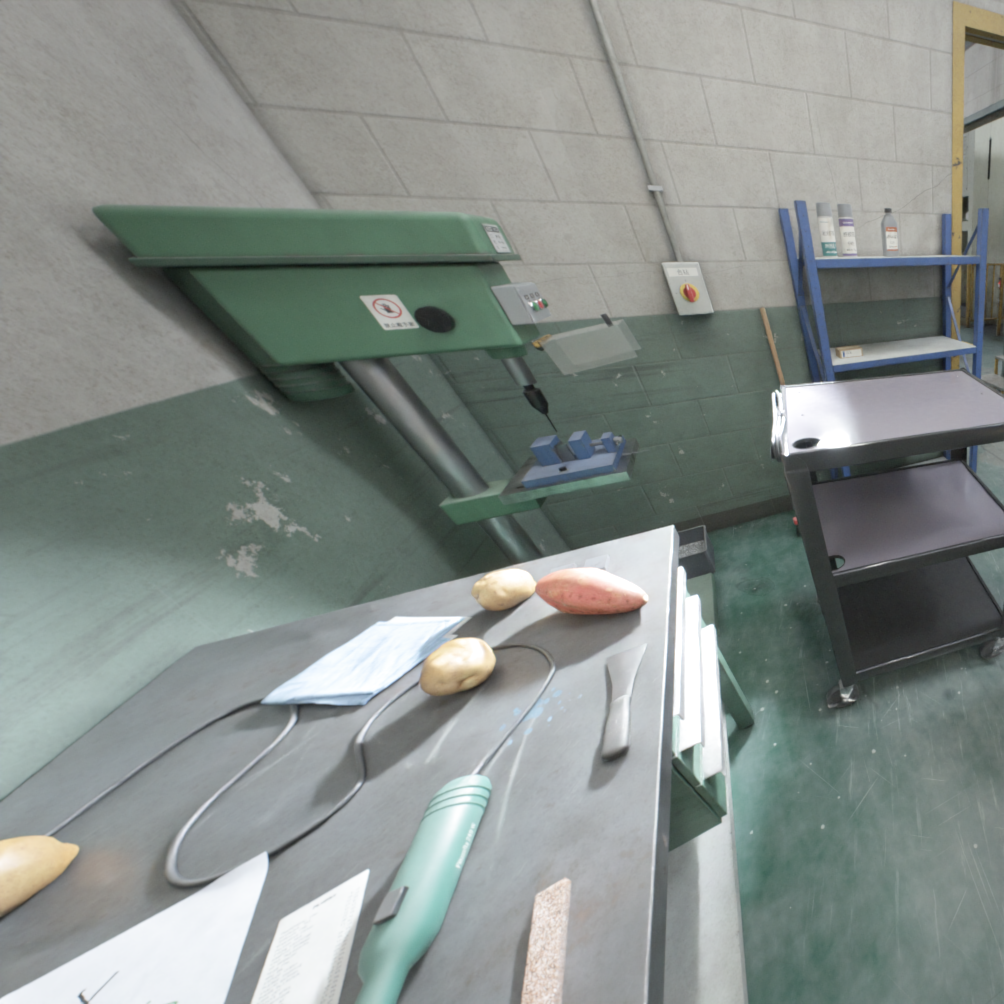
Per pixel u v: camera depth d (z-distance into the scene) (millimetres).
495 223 1036
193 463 772
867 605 1603
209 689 621
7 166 664
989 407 1108
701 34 1420
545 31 1266
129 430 705
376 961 352
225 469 816
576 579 704
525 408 1688
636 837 458
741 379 2034
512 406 1665
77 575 608
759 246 1800
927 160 1952
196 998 361
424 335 971
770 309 1943
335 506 1000
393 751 540
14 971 376
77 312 689
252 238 792
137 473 698
